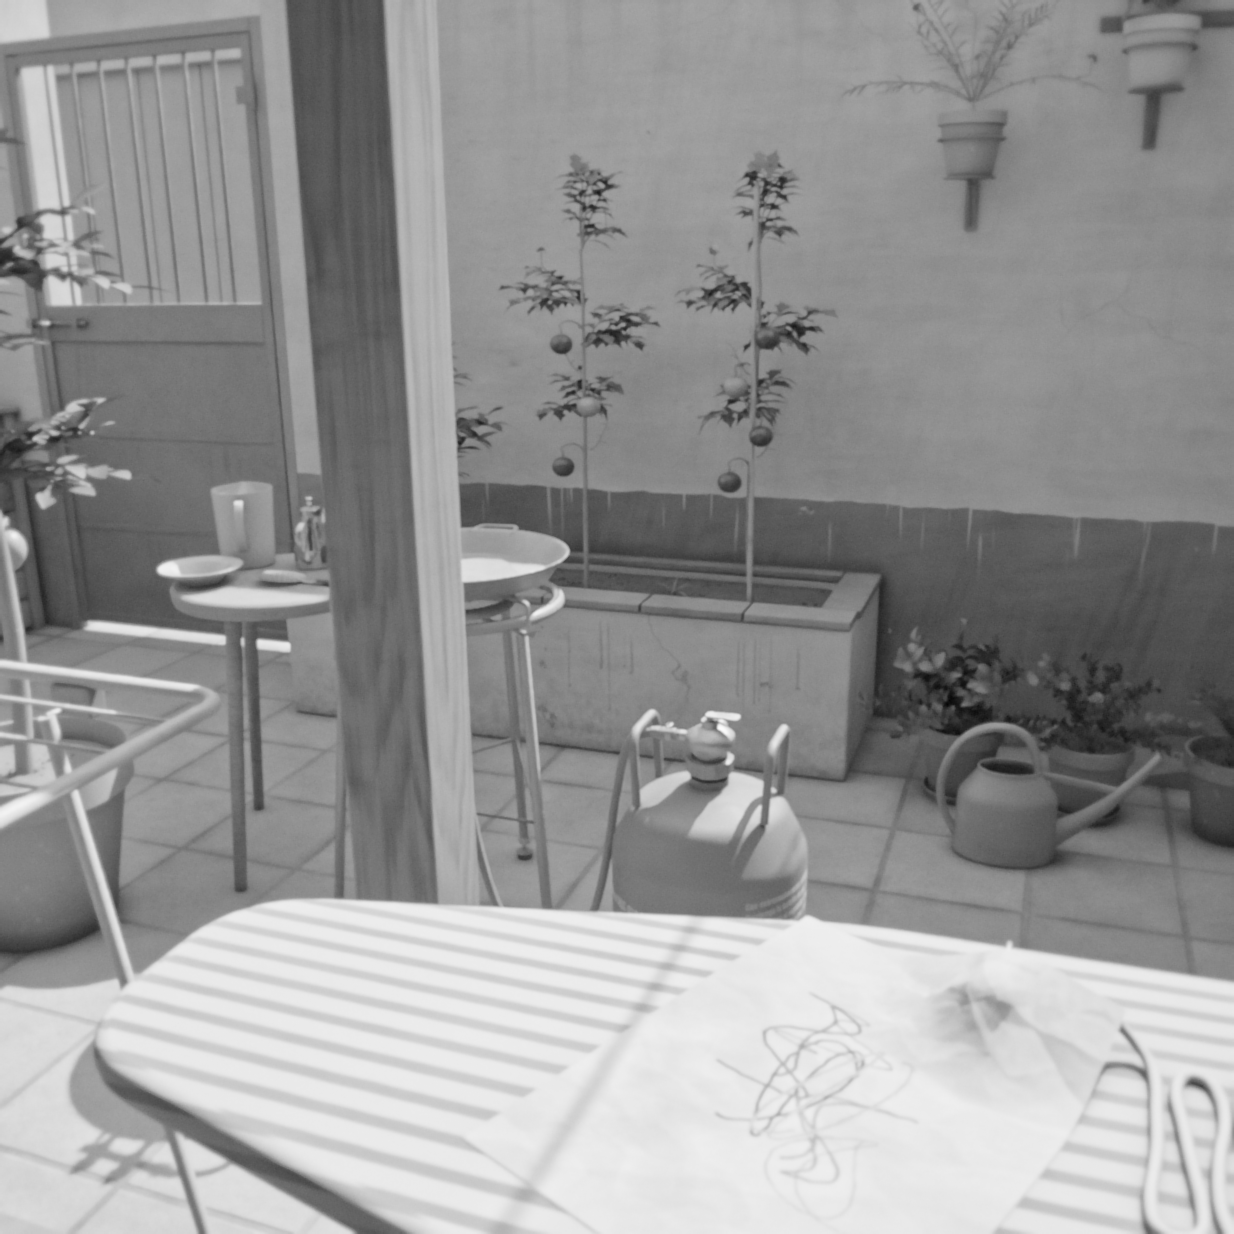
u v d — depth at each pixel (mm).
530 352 3515
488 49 3313
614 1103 605
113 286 2125
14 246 2054
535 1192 548
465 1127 590
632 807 1854
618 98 3233
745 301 2980
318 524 2638
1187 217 2865
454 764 1142
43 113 4057
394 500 1028
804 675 2994
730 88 3131
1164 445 3019
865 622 3144
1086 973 709
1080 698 2752
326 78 945
